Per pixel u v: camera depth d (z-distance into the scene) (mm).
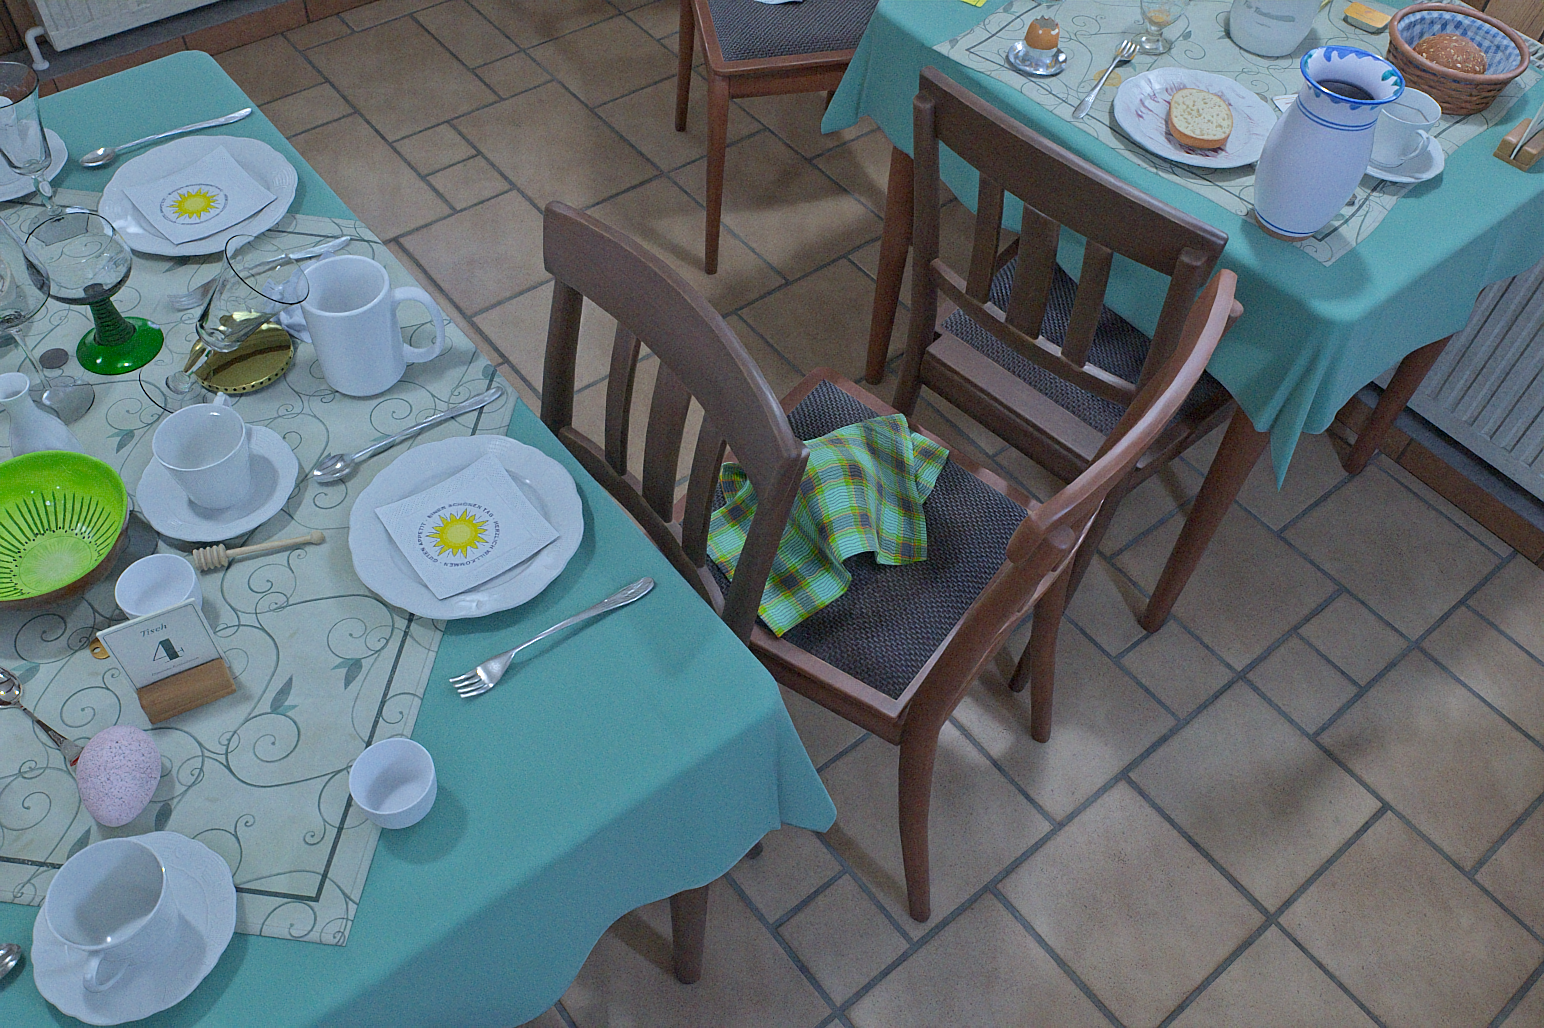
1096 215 1357
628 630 1139
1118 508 2227
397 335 1265
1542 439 2081
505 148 2751
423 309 1372
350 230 1443
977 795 1877
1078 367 1559
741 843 1207
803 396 1725
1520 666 2069
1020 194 1423
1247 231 1531
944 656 1292
